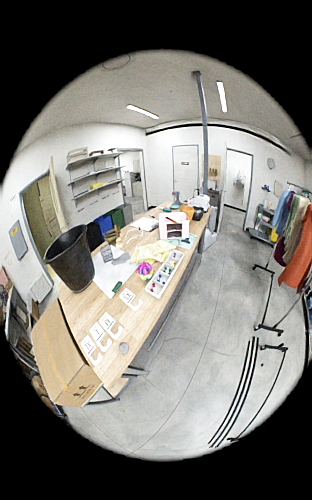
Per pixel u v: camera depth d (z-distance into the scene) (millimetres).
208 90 596
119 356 307
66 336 305
